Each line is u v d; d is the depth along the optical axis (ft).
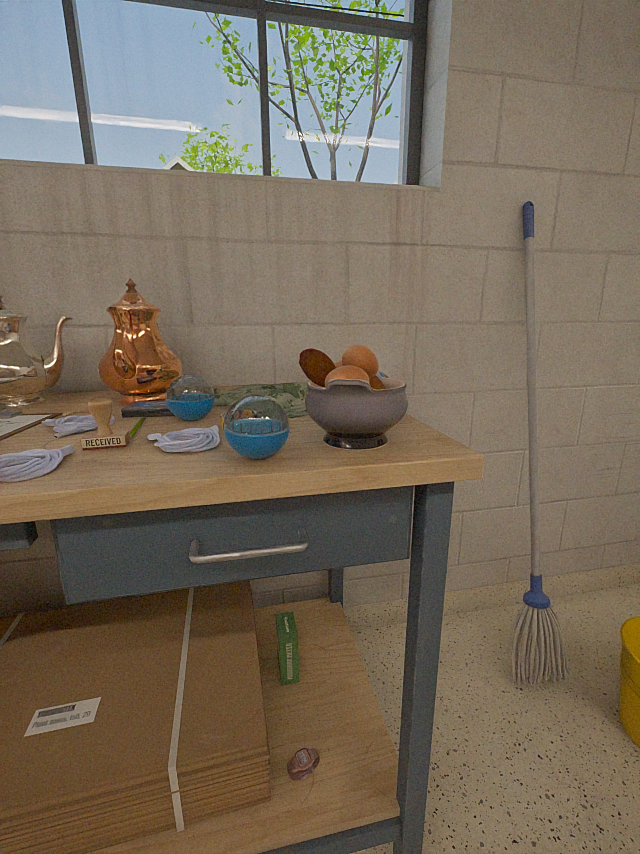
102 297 3.072
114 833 2.125
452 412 3.955
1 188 2.775
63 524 1.437
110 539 1.487
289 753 2.601
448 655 4.067
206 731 2.264
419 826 2.280
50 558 3.505
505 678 3.802
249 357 3.415
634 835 2.640
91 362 3.173
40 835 2.008
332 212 3.255
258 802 2.300
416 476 1.568
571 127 3.477
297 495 1.484
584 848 2.577
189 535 1.547
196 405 2.102
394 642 4.235
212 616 3.147
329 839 2.220
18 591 3.522
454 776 2.989
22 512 1.297
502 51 3.208
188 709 2.393
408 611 2.001
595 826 2.688
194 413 2.124
